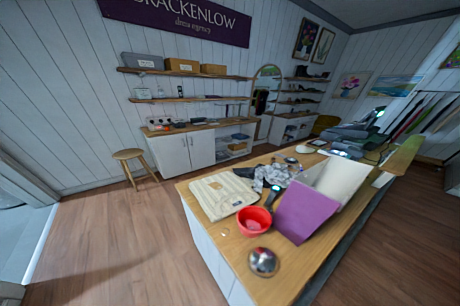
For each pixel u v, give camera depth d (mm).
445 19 2071
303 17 2052
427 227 1381
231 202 549
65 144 1383
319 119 3736
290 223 424
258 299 329
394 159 754
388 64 2626
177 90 1667
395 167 675
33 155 1302
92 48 1142
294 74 2616
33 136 1235
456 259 1122
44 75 1087
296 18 1996
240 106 2158
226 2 1455
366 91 2981
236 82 2041
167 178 1959
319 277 562
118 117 1497
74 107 1274
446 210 1589
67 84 1175
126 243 1162
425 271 1041
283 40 2080
